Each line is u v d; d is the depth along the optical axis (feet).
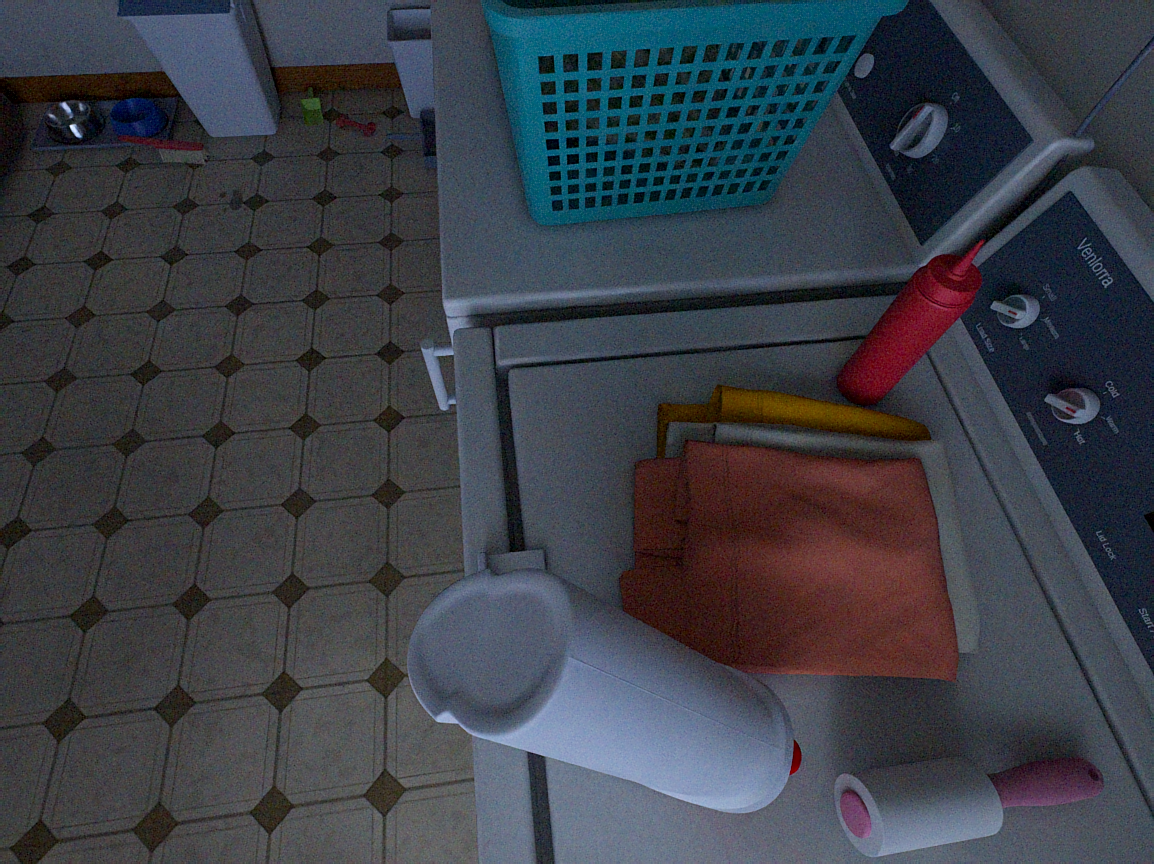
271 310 5.931
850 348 2.194
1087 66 2.312
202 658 4.423
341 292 6.068
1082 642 1.733
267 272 6.155
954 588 1.694
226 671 4.388
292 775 4.099
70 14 6.520
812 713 1.616
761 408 1.972
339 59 7.277
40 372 5.507
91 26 6.644
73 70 7.014
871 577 1.682
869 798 1.350
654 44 1.775
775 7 1.693
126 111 7.104
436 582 4.743
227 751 4.152
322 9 6.781
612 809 1.497
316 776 4.102
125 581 4.662
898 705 1.633
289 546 4.835
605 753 1.024
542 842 1.534
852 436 1.909
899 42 2.502
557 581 1.029
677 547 1.737
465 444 1.958
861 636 1.628
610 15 1.634
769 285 2.376
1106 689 1.675
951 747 1.590
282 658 4.443
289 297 6.014
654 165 2.213
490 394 2.051
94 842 3.888
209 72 6.373
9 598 4.573
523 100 1.887
